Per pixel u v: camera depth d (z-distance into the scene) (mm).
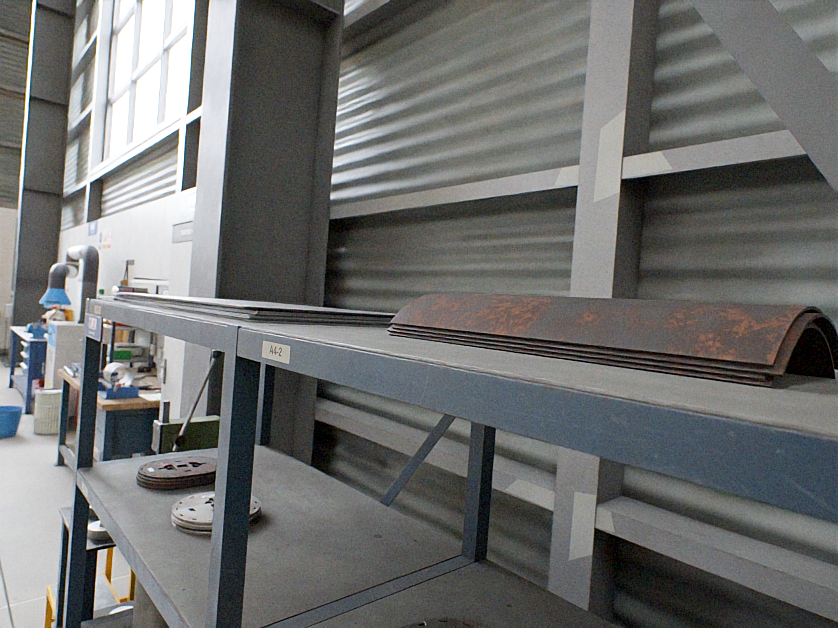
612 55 1727
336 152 3274
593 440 352
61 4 9609
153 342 4908
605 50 1746
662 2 1823
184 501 1301
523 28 2263
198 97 4892
